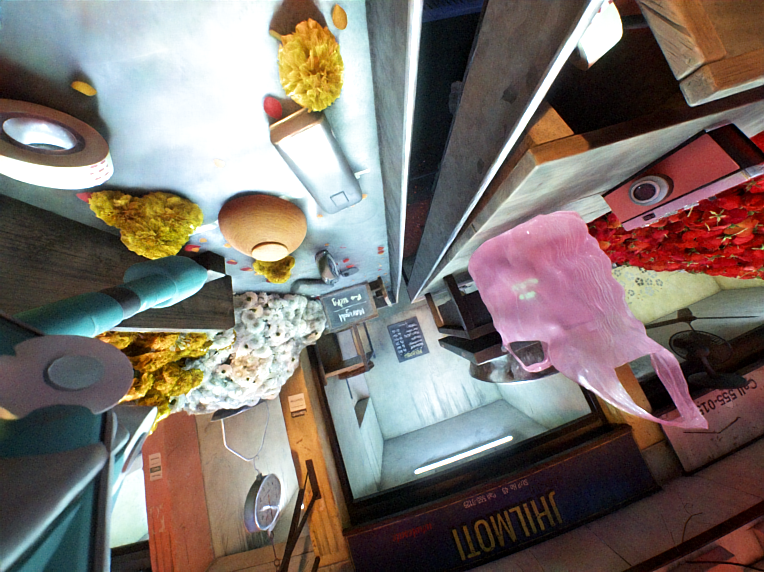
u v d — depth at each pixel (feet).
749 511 2.354
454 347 1.949
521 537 3.248
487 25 0.402
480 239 0.911
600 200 0.939
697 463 3.277
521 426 6.971
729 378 3.023
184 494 4.127
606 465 3.413
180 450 4.389
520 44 0.353
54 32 0.274
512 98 0.414
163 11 0.301
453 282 1.674
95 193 0.510
